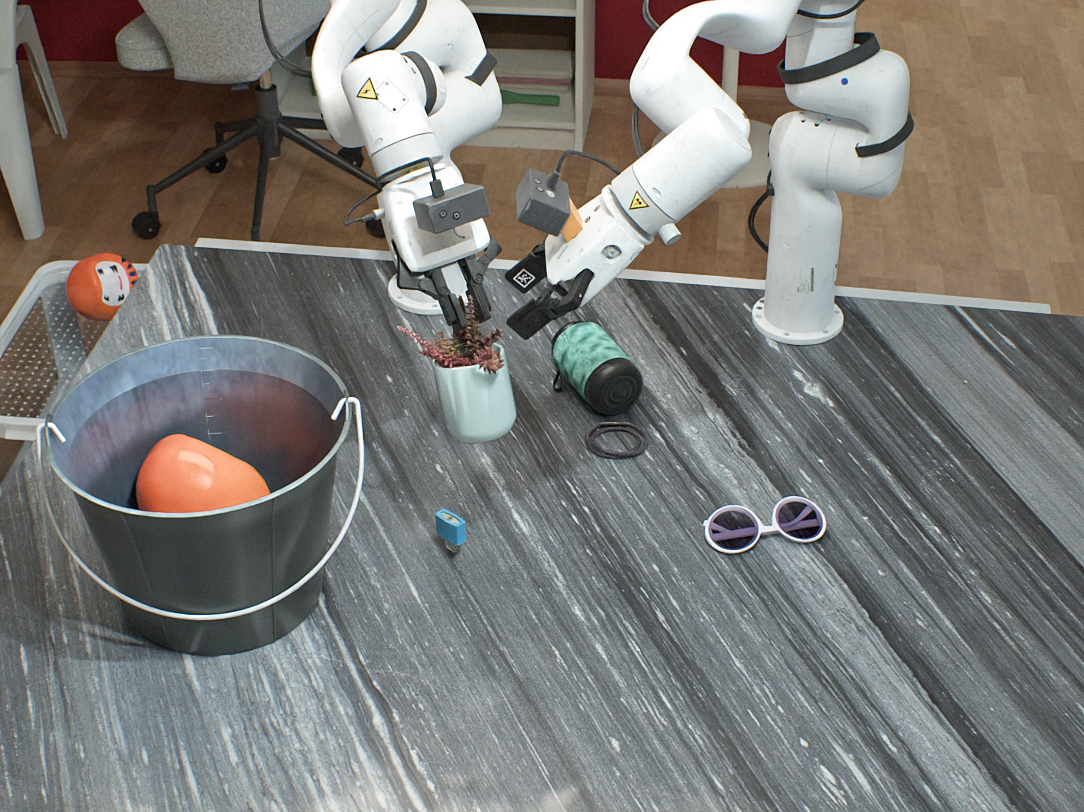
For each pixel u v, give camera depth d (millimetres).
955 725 1769
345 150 4325
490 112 2333
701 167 1728
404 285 1866
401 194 1861
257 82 4786
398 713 1789
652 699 1806
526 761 1734
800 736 1760
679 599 1934
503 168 4356
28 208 4045
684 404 2240
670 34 1790
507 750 1746
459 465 2135
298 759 1734
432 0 2288
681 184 1738
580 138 4379
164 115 4622
